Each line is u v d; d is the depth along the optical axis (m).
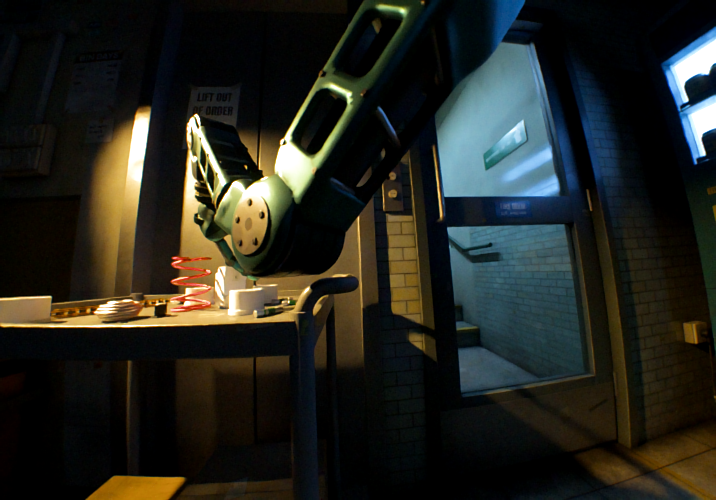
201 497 0.353
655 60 0.719
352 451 0.655
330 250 0.188
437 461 0.609
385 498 0.582
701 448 0.592
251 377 0.665
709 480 0.495
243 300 0.363
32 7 0.731
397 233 0.708
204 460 0.619
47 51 0.687
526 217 0.785
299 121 0.151
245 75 0.810
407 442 0.620
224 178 0.216
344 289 0.244
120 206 0.655
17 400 0.489
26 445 0.535
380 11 0.123
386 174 0.178
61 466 0.536
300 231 0.150
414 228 0.715
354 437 0.662
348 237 0.750
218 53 0.816
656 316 0.739
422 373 0.652
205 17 0.837
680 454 0.590
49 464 0.533
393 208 0.710
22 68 0.694
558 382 0.708
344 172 0.156
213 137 0.270
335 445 0.548
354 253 0.744
